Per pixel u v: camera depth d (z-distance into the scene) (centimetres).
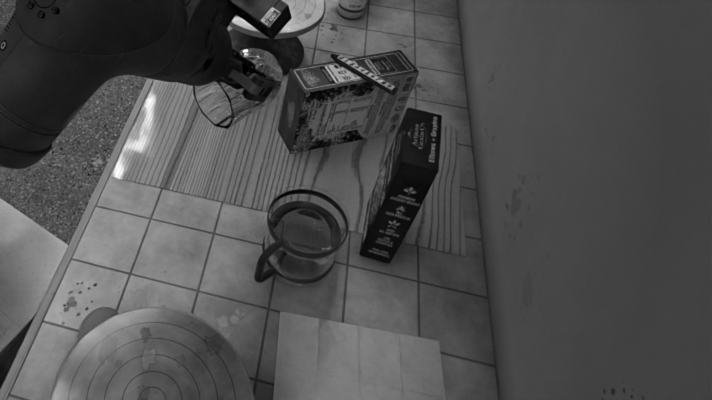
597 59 65.1
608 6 65.1
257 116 104.6
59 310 78.5
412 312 79.0
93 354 61.8
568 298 60.8
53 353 74.4
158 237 86.7
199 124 103.0
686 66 50.1
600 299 55.3
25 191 206.1
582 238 60.6
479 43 108.9
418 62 116.1
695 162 46.6
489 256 83.6
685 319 44.2
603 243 56.7
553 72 75.4
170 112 105.0
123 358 61.6
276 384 72.0
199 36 50.9
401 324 77.8
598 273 56.5
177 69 51.2
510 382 69.5
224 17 56.5
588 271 58.3
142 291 80.6
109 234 87.0
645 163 52.9
